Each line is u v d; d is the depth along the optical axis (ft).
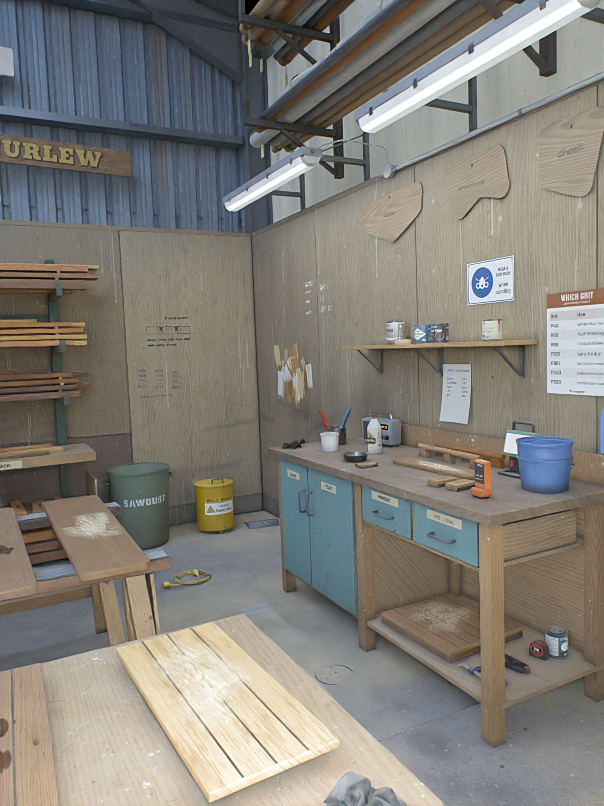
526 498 7.524
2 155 14.770
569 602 8.548
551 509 7.305
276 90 17.205
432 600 9.914
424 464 9.540
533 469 7.744
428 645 8.619
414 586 10.206
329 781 3.339
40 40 15.503
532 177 8.782
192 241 16.803
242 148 17.808
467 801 6.444
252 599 11.840
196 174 17.615
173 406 16.809
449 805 6.398
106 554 7.158
